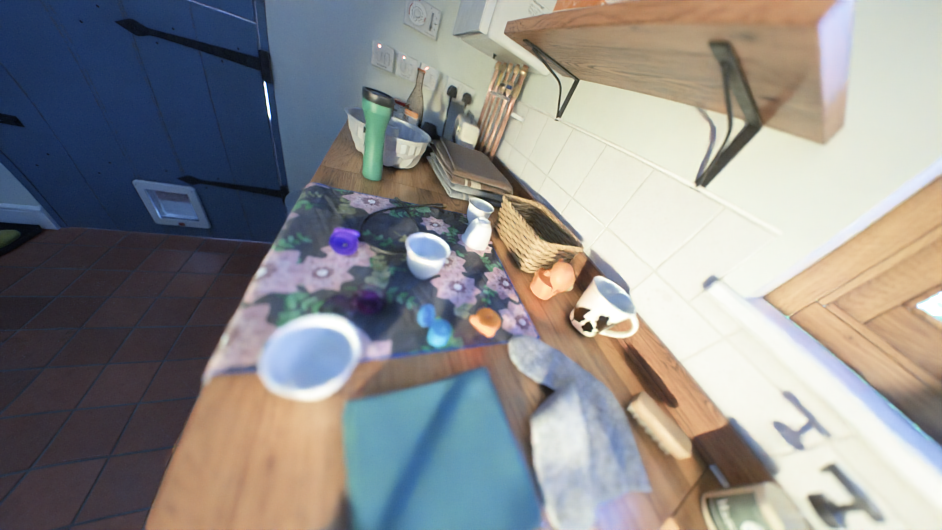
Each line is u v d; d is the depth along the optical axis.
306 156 1.045
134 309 0.795
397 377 0.243
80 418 0.555
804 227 0.265
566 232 0.561
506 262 0.511
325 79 0.877
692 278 0.369
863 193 0.222
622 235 0.485
